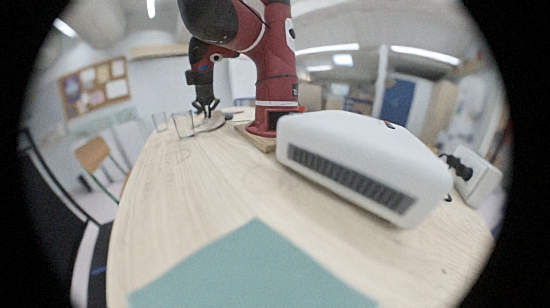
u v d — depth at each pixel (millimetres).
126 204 107
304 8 686
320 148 129
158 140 356
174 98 1469
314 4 602
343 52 2399
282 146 176
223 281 61
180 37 1000
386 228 87
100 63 478
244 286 60
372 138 91
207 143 318
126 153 984
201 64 291
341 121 150
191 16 114
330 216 119
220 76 1822
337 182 122
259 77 289
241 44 230
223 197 150
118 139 937
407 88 1683
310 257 80
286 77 267
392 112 2241
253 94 2040
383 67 1111
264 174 197
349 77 4016
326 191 157
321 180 141
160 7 597
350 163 105
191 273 62
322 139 123
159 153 262
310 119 147
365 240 83
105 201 649
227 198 148
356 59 2606
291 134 155
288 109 302
